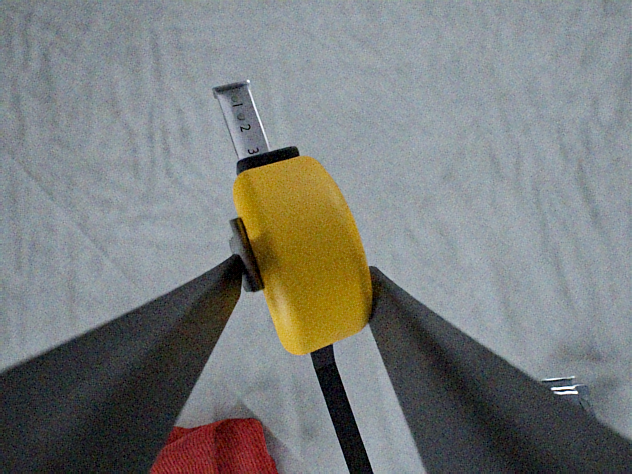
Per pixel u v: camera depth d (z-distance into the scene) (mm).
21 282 299
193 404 276
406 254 300
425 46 345
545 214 306
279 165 91
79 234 308
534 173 314
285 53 345
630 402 272
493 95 332
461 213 307
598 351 281
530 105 329
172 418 53
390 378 73
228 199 313
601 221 304
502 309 289
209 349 73
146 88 339
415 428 56
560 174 314
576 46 342
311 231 78
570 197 309
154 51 348
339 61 342
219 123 330
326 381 125
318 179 85
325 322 83
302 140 325
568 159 317
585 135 322
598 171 314
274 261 76
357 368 280
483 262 297
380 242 303
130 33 353
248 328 288
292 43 348
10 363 285
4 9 362
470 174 315
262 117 330
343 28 351
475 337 284
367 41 347
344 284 80
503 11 353
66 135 329
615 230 302
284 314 79
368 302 86
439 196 311
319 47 346
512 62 340
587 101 329
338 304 82
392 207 309
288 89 336
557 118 326
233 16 356
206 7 359
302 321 80
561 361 279
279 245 76
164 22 355
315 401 275
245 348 285
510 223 305
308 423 272
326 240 78
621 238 300
